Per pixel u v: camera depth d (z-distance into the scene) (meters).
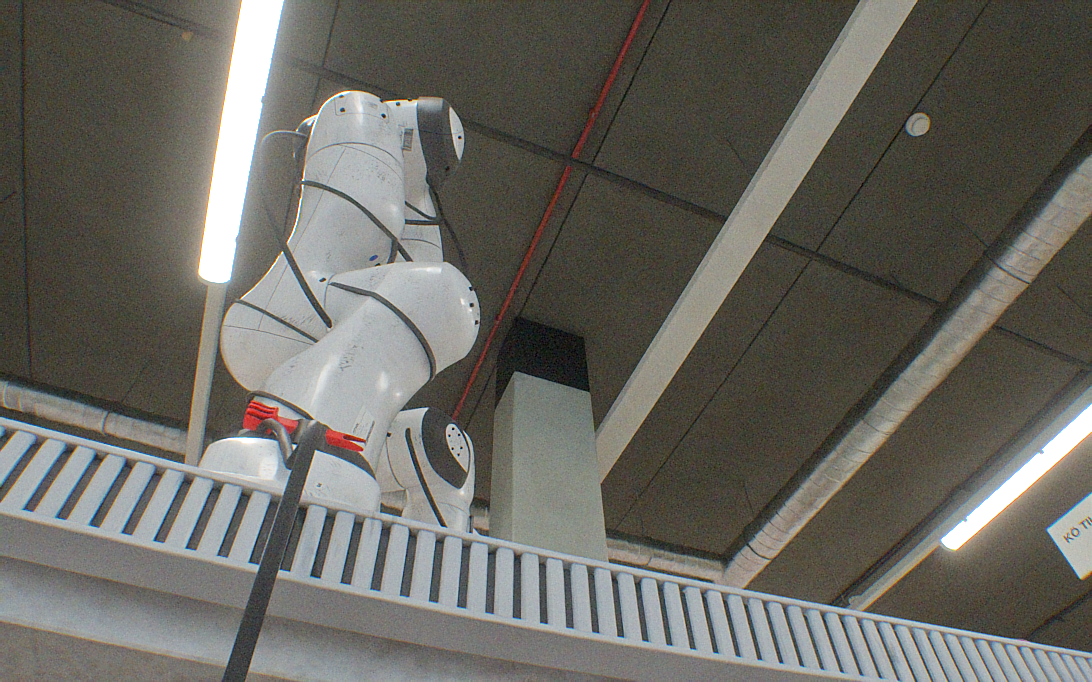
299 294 0.647
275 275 0.664
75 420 3.197
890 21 2.159
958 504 4.605
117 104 2.865
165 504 0.278
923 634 0.384
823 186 3.189
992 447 4.279
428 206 0.940
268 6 1.993
